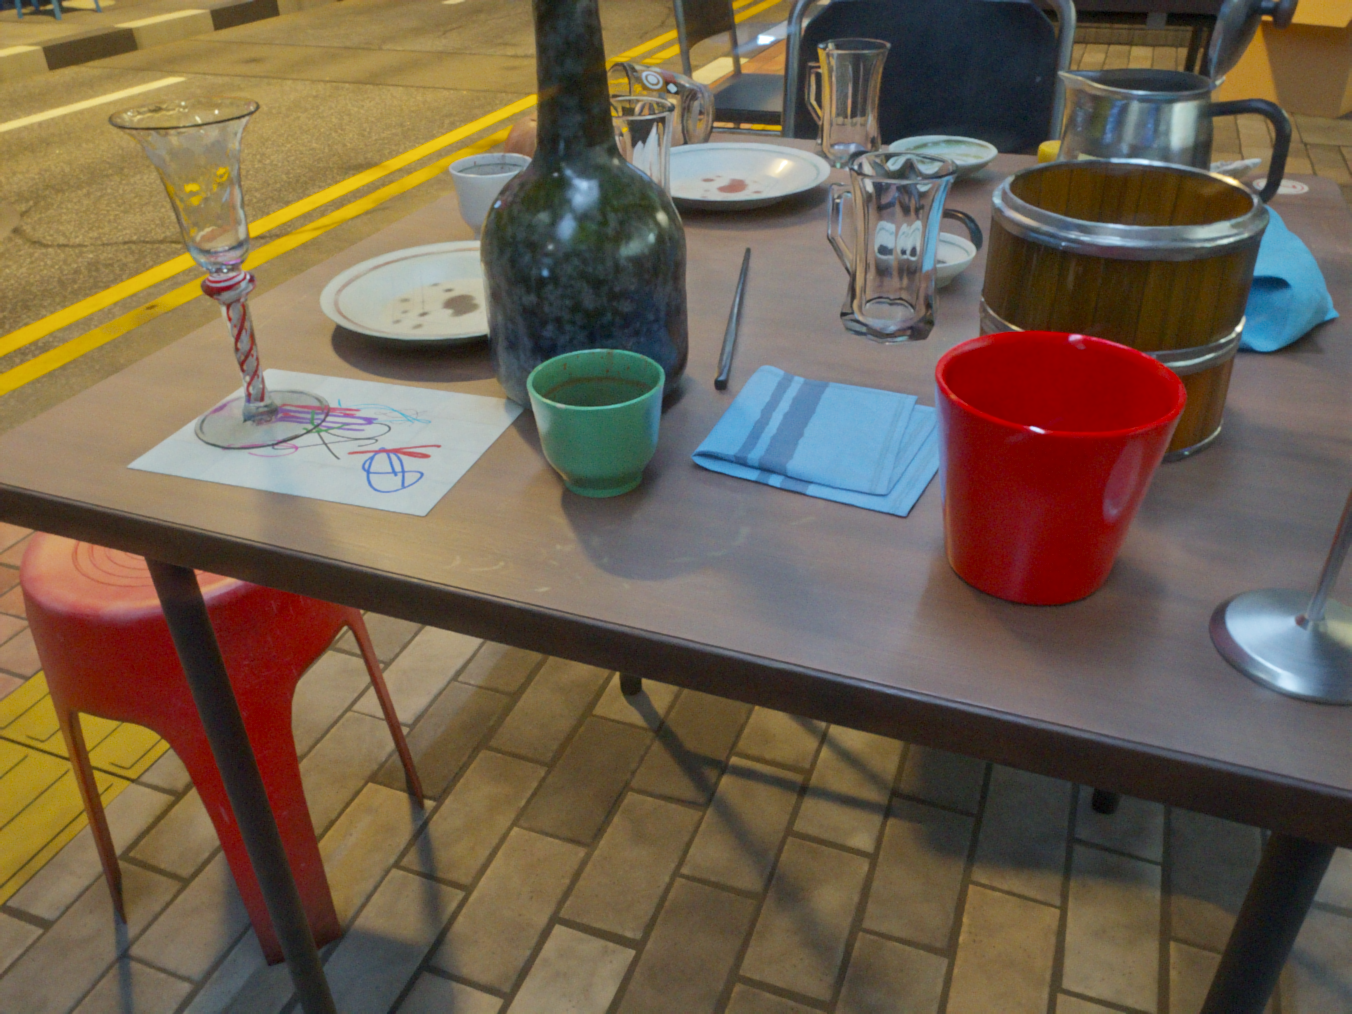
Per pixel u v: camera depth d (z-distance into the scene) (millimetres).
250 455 587
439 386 654
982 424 417
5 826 1355
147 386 664
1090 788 1361
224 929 1218
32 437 612
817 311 738
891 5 1495
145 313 2762
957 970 1153
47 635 1001
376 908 1237
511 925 1213
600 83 549
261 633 1024
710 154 1025
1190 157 801
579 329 570
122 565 1030
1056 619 454
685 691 1528
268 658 1037
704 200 897
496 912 1228
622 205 558
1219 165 944
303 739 1469
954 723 417
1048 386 486
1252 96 4307
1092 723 402
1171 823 1314
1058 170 599
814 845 1296
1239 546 495
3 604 1740
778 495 541
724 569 489
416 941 1199
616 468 525
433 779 1400
